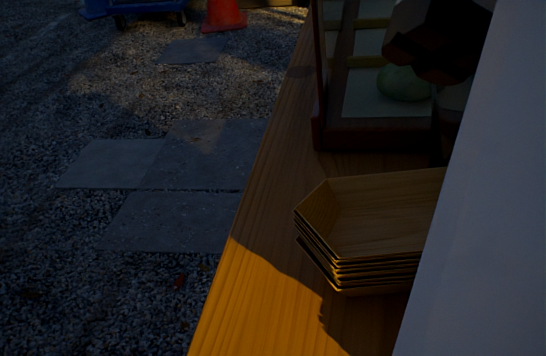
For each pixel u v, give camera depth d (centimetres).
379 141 46.7
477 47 9.8
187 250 170.5
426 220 35.9
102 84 282.8
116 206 194.9
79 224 191.0
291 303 35.0
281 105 56.9
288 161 48.3
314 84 59.9
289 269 37.5
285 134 52.1
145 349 141.6
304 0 346.9
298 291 35.8
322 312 34.1
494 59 5.5
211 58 292.6
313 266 37.5
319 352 31.8
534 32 5.0
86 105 265.1
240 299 35.8
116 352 144.1
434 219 5.4
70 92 280.3
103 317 152.5
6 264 176.4
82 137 239.2
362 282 32.9
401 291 34.4
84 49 327.8
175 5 326.3
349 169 46.2
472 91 5.7
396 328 32.5
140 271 168.1
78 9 397.3
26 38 357.6
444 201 5.4
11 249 181.7
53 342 147.2
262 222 41.9
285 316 34.2
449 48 10.2
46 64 315.4
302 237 35.1
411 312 5.2
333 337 32.5
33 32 368.2
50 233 185.9
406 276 32.3
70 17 385.0
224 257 39.2
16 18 398.8
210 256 167.8
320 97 45.4
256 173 47.3
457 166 5.4
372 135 46.5
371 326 32.8
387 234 35.3
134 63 300.8
